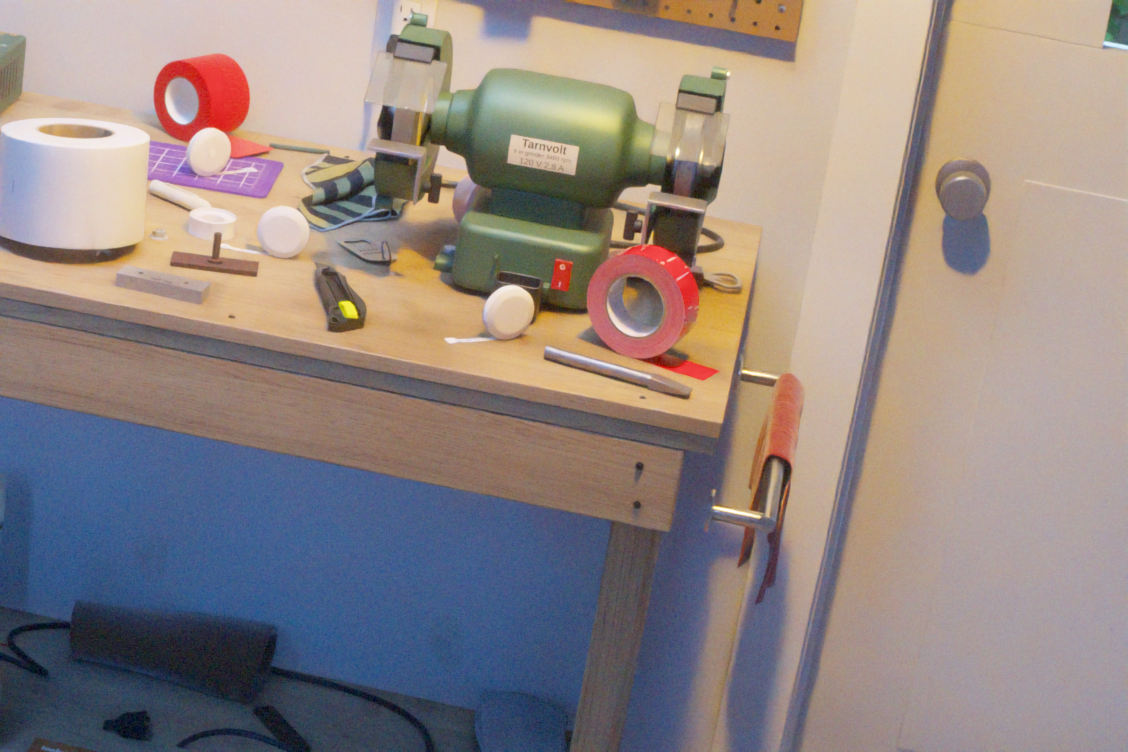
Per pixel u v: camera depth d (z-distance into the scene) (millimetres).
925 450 3316
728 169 3168
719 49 3122
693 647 3389
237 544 3516
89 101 3362
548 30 3171
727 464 3294
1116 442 3238
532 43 3182
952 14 3123
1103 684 3349
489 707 3347
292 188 3114
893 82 3063
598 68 3170
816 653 3449
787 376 3075
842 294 3166
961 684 3403
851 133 3097
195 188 3082
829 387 3210
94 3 3316
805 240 3171
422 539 3442
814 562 3291
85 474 3542
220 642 3430
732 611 3358
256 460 3468
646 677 3422
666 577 3367
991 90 3141
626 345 2734
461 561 3437
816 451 3242
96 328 2757
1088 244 3166
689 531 3338
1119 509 3266
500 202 2853
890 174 3101
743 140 3151
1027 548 3317
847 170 3114
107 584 3590
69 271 2807
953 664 3397
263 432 2746
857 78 3073
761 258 3193
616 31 3149
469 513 3412
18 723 3327
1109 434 3237
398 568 3465
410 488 3422
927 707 3427
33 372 2794
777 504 2777
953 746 3435
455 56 3214
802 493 3265
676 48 3136
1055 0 3083
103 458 3527
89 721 3348
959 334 3253
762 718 3381
